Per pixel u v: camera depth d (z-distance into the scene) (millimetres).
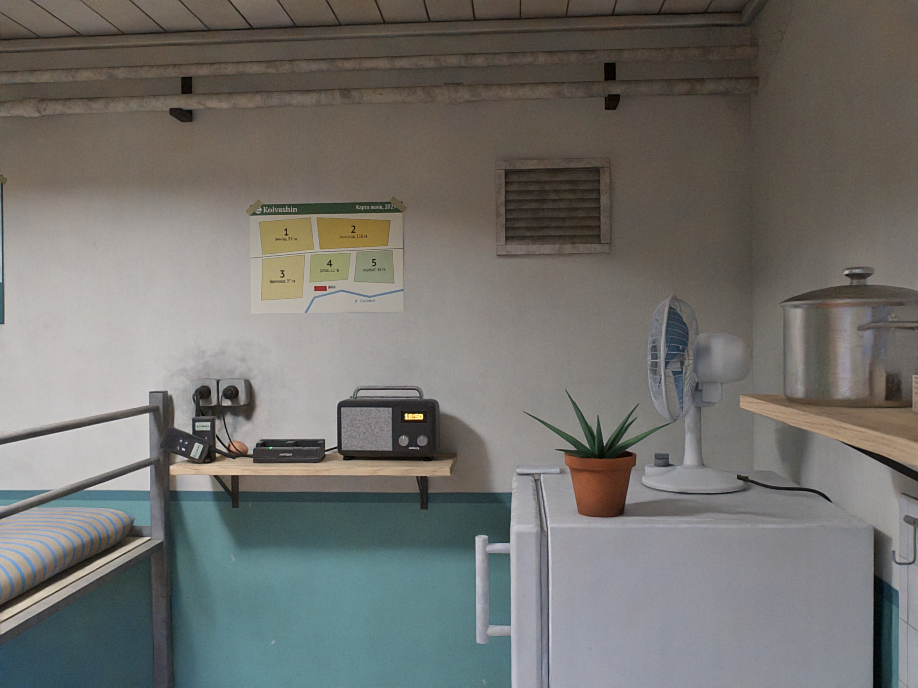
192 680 2259
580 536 1374
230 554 2249
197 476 2254
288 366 2232
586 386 2176
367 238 2211
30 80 2209
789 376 1144
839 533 1345
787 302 1137
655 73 2158
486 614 1424
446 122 2197
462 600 2206
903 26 1287
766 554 1353
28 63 2276
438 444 2099
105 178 2264
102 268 2268
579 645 1376
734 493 1620
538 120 2181
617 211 2168
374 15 2123
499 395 2193
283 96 2148
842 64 1532
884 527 1376
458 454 2202
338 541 2228
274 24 2177
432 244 2202
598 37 2167
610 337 2171
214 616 2254
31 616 1602
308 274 2223
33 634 2290
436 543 2209
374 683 2225
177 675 2262
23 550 1766
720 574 1359
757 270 2100
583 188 2152
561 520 1402
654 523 1373
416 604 2215
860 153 1458
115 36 2226
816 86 1668
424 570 2212
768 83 1988
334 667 2232
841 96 1539
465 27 2159
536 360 2185
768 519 1392
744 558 1356
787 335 1150
